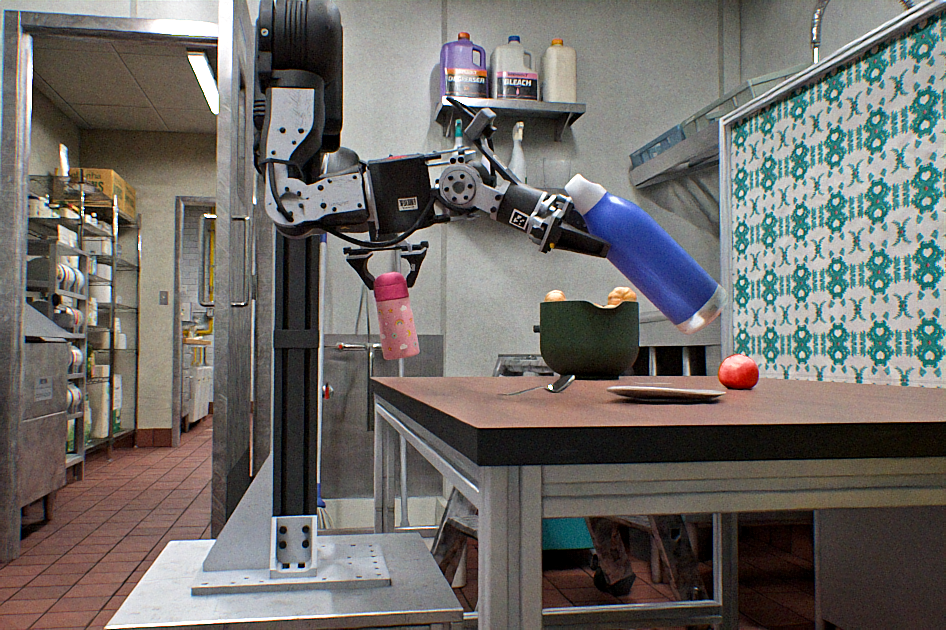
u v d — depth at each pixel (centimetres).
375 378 177.0
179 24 340.9
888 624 168.5
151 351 716.2
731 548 194.9
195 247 1099.4
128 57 542.3
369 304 350.5
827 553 188.8
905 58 142.3
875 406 87.7
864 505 68.5
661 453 64.6
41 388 374.1
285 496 120.5
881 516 170.9
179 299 721.7
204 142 730.6
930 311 136.0
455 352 355.7
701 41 380.2
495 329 359.0
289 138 105.2
